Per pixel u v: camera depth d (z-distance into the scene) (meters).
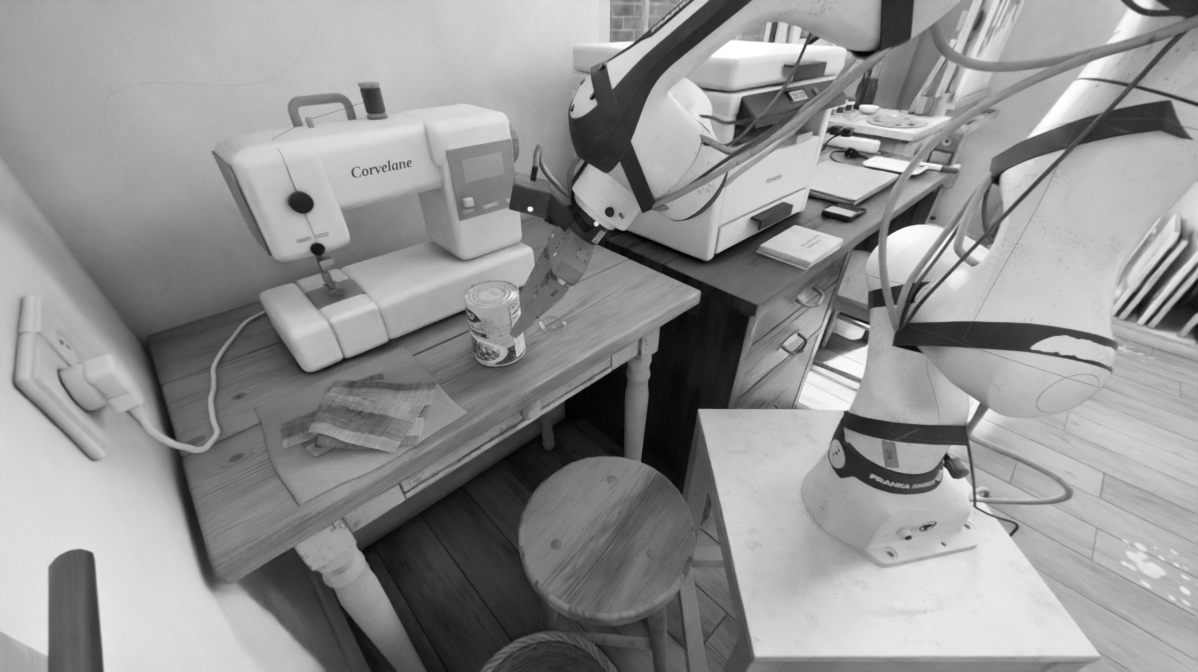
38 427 0.297
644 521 0.771
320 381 0.628
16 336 0.337
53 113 0.561
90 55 0.561
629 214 0.566
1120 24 0.342
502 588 1.136
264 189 0.529
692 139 0.441
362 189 0.607
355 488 0.492
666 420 1.207
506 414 0.610
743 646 0.540
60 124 0.568
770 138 0.411
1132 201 0.337
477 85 0.907
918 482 0.533
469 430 0.573
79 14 0.543
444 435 0.553
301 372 0.645
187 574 0.395
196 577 0.410
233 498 0.480
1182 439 1.560
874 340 0.519
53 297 0.457
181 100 0.632
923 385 0.499
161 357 0.669
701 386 1.041
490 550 1.215
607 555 0.723
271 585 0.655
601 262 0.934
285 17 0.669
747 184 0.900
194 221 0.697
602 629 1.063
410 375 0.641
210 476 0.502
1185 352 1.924
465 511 1.308
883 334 0.508
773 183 0.976
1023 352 0.355
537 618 1.081
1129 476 1.432
